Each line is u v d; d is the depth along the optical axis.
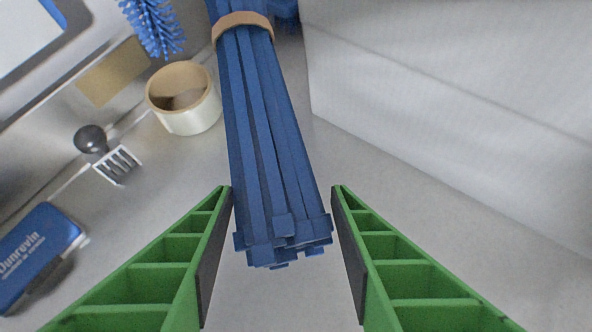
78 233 0.405
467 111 0.302
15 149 0.400
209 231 0.097
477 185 0.370
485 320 0.070
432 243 0.374
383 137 0.410
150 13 0.377
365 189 0.411
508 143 0.301
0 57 0.326
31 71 0.407
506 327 0.065
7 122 0.387
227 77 0.144
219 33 0.147
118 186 0.446
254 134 0.134
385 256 0.099
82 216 0.431
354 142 0.442
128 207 0.430
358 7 0.290
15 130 0.390
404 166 0.419
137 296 0.083
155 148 0.468
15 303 0.380
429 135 0.356
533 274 0.351
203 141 0.465
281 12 0.510
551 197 0.319
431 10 0.252
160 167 0.453
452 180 0.391
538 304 0.338
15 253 0.397
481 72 0.265
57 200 0.445
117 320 0.068
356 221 0.112
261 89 0.141
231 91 0.142
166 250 0.096
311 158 0.437
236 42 0.148
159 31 0.389
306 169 0.131
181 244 0.095
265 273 0.377
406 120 0.361
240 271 0.380
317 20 0.330
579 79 0.225
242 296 0.368
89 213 0.432
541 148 0.284
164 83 0.480
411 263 0.084
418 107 0.335
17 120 0.388
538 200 0.332
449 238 0.375
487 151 0.323
